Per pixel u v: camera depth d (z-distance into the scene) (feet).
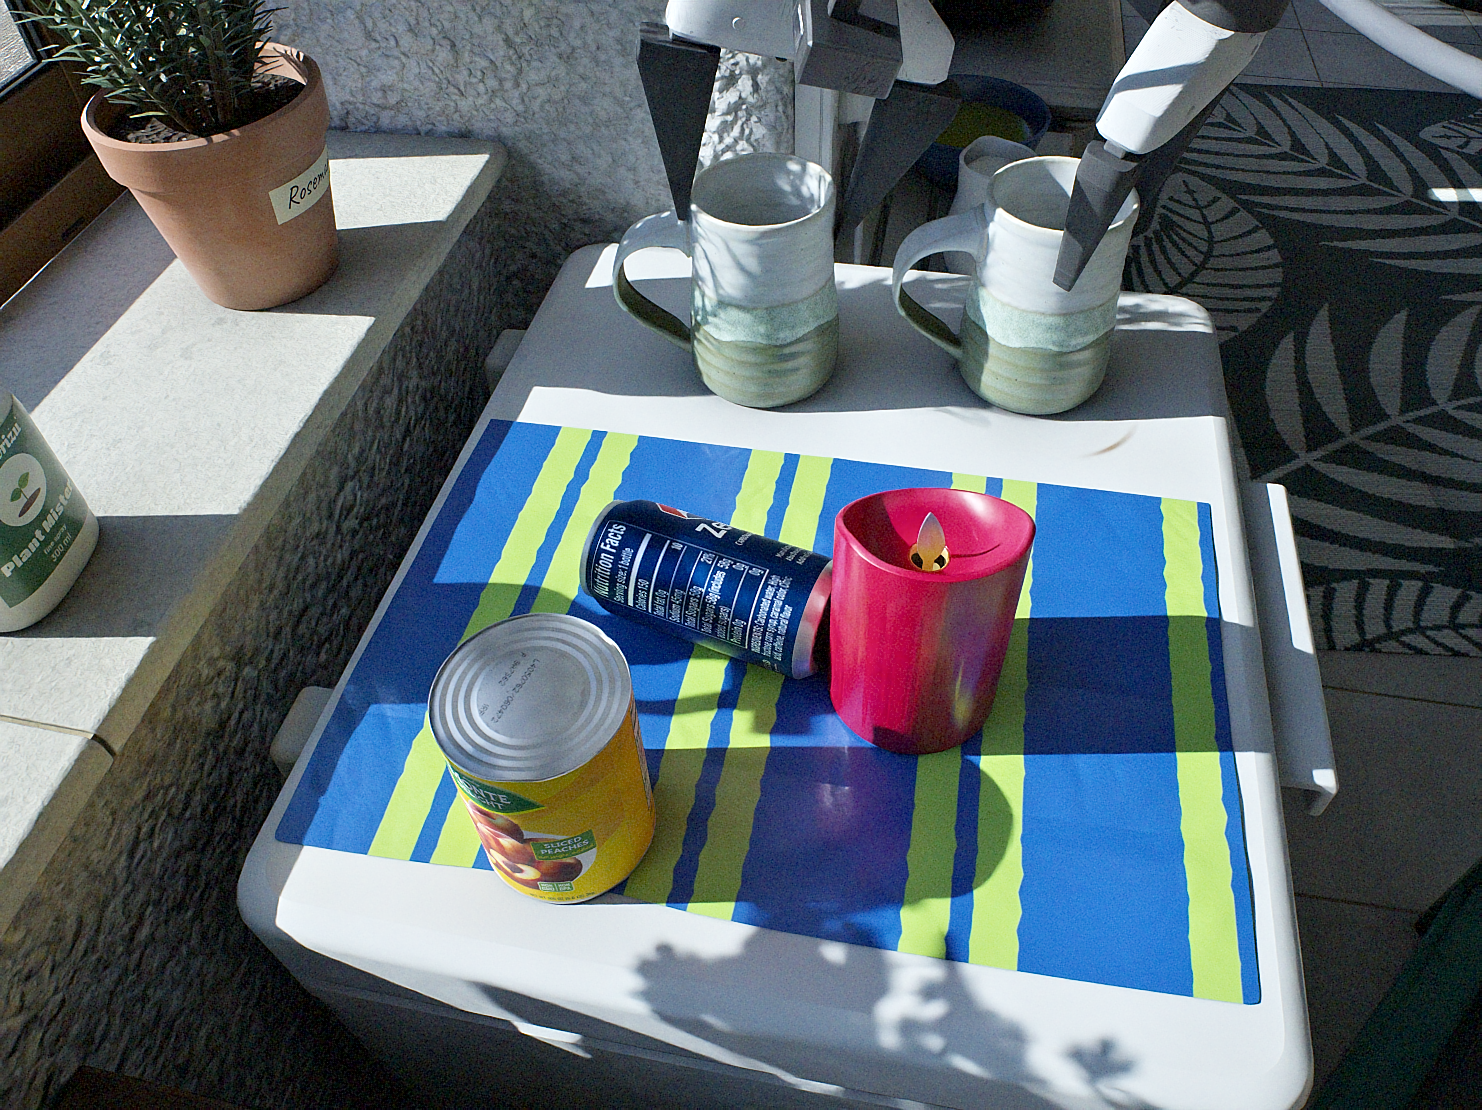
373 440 2.323
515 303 2.956
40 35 2.319
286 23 2.474
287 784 1.647
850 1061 1.408
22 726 1.502
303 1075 2.351
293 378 2.000
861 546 1.386
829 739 1.667
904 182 3.267
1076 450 2.086
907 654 1.459
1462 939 3.759
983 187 2.620
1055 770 1.621
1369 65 9.377
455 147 2.564
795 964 1.443
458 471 2.093
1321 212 7.765
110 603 1.648
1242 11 1.493
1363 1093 3.435
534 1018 1.537
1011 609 1.460
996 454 2.084
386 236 2.313
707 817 1.584
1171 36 1.510
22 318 2.156
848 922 1.476
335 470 2.190
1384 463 6.035
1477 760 4.783
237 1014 2.068
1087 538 1.929
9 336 2.117
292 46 2.517
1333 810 4.645
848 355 2.294
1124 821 1.565
